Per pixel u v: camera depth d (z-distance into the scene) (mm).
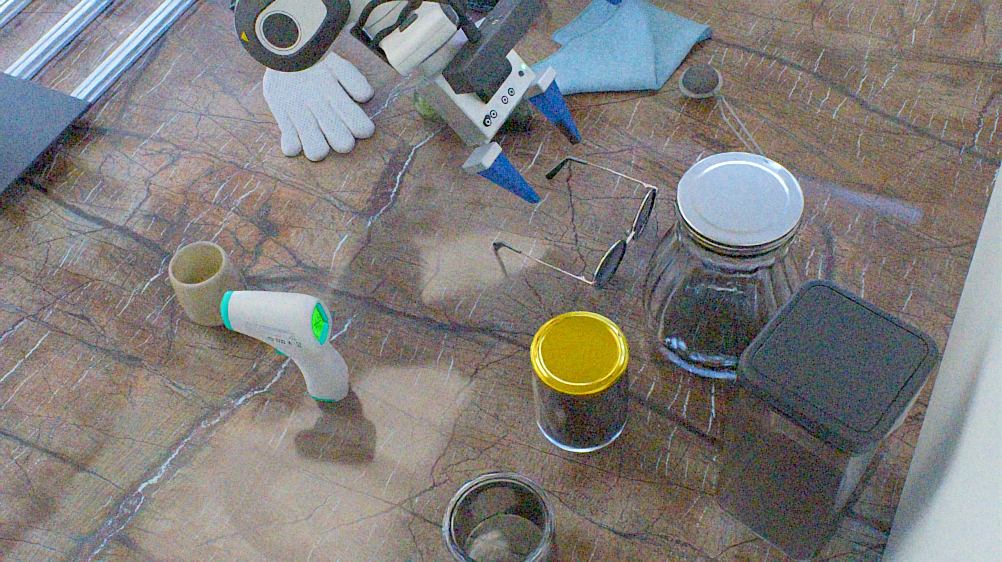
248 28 887
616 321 1017
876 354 692
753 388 696
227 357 1032
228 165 1194
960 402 730
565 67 1238
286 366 1020
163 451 974
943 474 684
